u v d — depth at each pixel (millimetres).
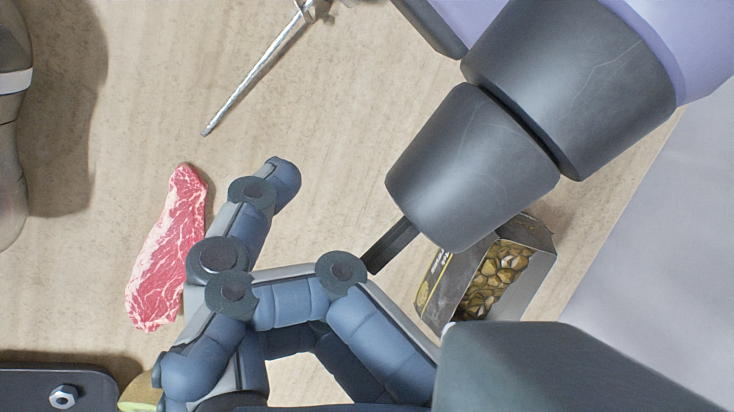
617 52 104
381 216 364
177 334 380
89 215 327
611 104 109
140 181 322
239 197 147
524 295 369
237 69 302
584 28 106
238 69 302
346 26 301
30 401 381
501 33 119
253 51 299
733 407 307
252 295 114
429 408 107
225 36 292
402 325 118
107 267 346
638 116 112
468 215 124
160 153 317
